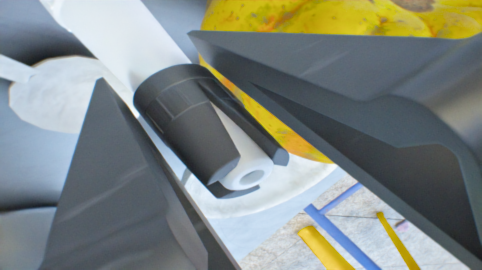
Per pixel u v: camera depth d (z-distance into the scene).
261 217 0.415
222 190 0.140
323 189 0.424
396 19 0.183
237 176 0.133
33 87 0.233
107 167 0.112
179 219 0.097
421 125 0.090
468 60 0.088
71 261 0.085
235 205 0.332
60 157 0.276
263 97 0.138
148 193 0.101
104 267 0.081
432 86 0.087
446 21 0.185
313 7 0.180
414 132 0.093
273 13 0.184
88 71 0.240
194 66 0.147
